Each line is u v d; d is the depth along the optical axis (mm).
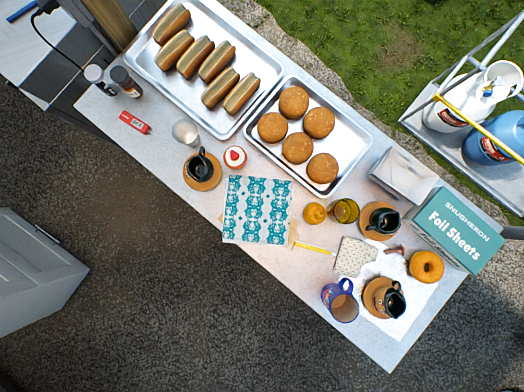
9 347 1594
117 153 1668
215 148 753
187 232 1631
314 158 703
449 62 1692
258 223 731
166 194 1648
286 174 746
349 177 744
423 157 1649
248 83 742
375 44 1704
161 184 1652
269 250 732
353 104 1676
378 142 750
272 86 737
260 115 746
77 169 1664
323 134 711
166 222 1636
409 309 718
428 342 1575
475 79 1249
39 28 729
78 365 1584
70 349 1590
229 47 752
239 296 1602
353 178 743
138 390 1571
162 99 764
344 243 718
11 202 1653
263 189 737
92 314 1603
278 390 1564
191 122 691
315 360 1573
